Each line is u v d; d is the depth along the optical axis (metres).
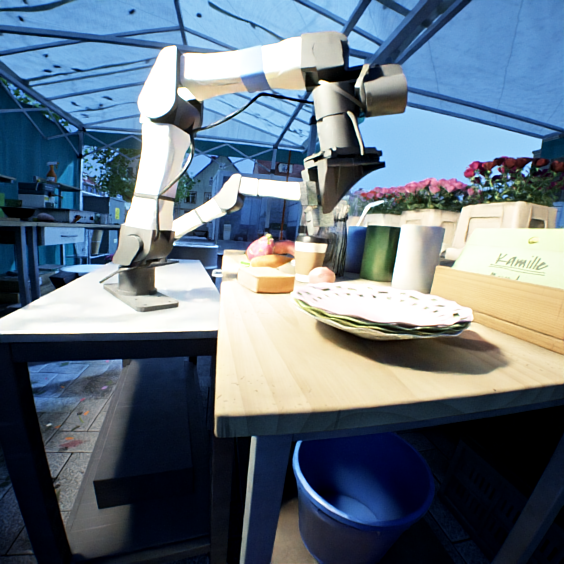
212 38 1.996
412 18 1.126
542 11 1.111
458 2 1.073
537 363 0.216
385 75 0.329
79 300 0.432
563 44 1.289
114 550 0.421
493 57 1.484
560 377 0.191
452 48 1.463
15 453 0.311
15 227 1.314
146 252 0.433
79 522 0.461
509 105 2.030
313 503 0.350
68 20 1.637
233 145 3.688
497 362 0.216
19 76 2.061
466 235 1.039
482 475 0.642
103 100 2.761
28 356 0.296
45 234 1.479
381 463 0.483
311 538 0.382
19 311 0.352
